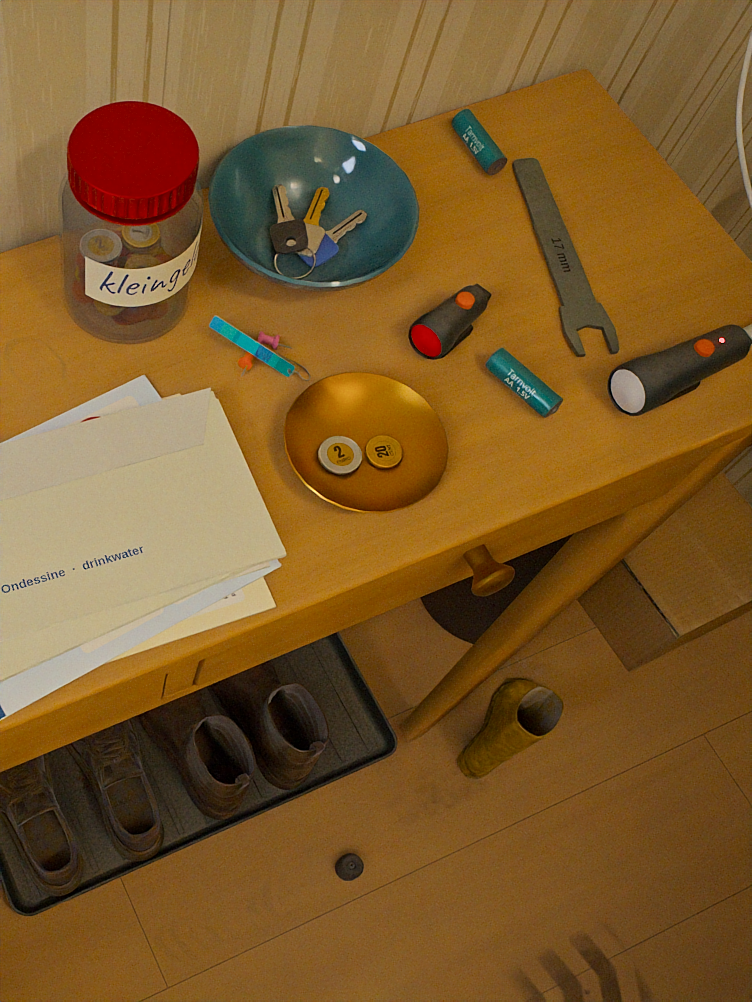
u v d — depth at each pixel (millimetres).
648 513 789
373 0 626
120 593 554
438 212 687
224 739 1290
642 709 1424
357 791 1365
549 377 636
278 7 600
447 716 1410
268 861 1325
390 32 654
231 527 572
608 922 1308
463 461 610
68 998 1251
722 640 1469
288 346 633
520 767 1385
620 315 657
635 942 1300
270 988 1264
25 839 1251
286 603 570
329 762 1375
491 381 634
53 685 543
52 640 547
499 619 1052
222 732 1287
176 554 565
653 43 776
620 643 1434
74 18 550
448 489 602
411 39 667
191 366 631
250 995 1260
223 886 1310
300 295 655
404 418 612
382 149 708
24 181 635
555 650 1455
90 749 1298
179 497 578
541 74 753
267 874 1318
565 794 1373
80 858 1293
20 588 553
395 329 647
